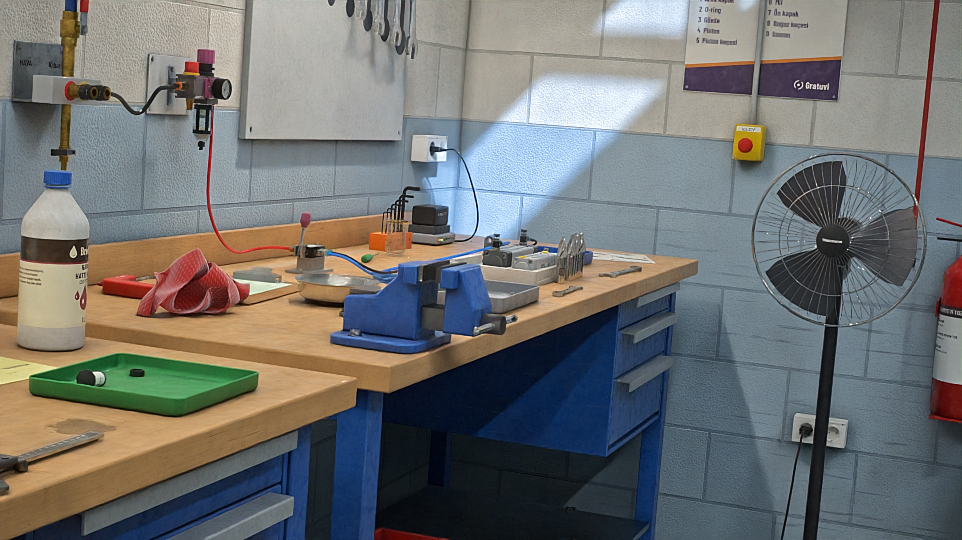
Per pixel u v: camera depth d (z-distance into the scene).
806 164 3.820
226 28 2.899
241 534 1.661
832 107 3.785
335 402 1.823
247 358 2.057
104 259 2.559
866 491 3.829
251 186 3.062
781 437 3.899
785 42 3.811
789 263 3.459
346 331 2.152
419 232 3.691
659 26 3.932
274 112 3.084
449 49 4.013
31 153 2.369
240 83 2.974
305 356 2.023
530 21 4.061
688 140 3.927
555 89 4.050
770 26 3.822
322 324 2.289
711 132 3.903
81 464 1.354
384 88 3.595
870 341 3.796
